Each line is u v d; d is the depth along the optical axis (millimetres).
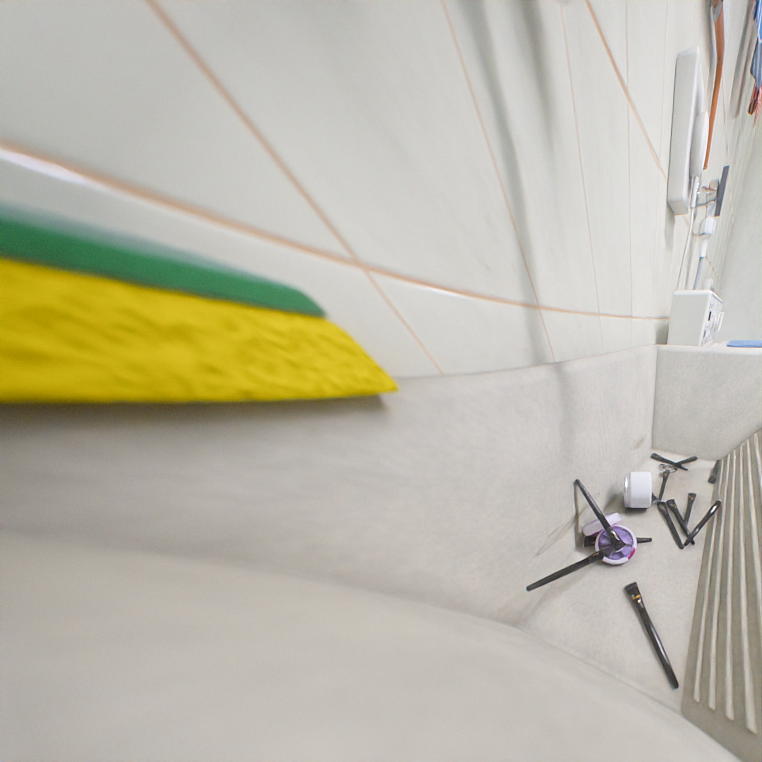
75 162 101
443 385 152
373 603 105
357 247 136
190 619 51
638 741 74
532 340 231
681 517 438
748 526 327
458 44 167
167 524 99
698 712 212
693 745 118
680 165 419
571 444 285
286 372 98
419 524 153
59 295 78
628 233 350
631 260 373
